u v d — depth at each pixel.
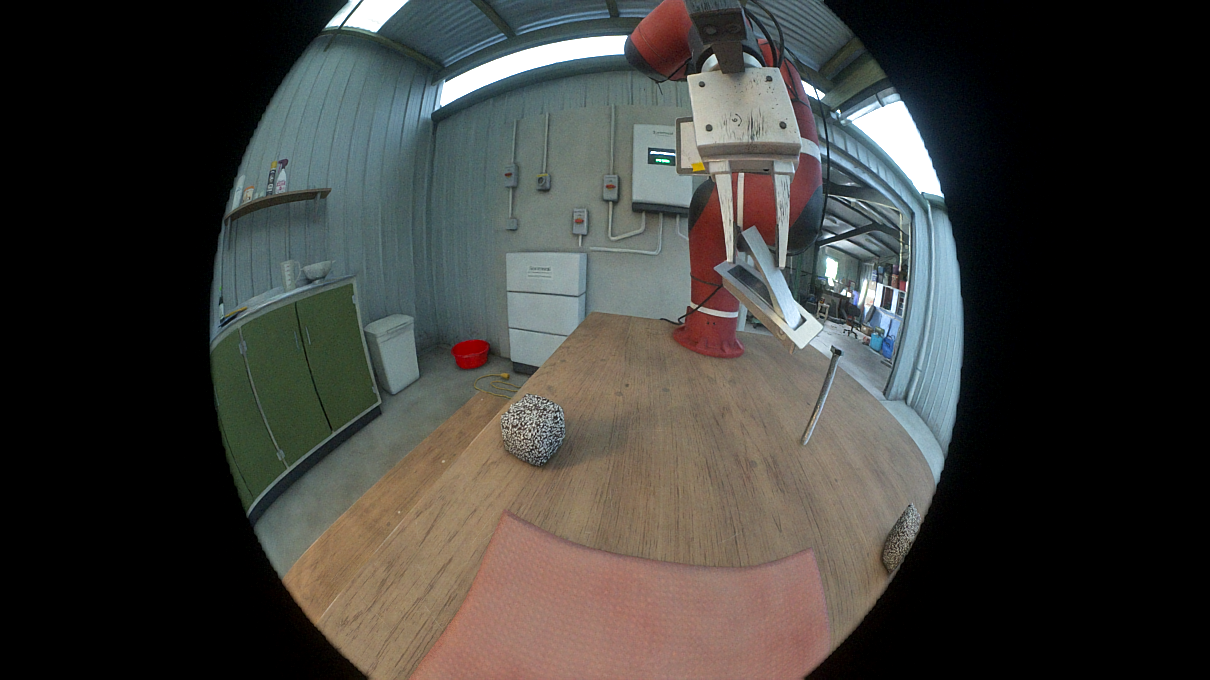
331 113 0.582
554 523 0.168
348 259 1.214
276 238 0.506
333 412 0.786
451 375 1.826
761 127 0.113
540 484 0.207
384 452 0.938
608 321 0.718
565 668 0.060
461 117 1.637
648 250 1.593
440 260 2.158
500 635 0.075
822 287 5.465
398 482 0.423
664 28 0.148
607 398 0.353
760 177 0.324
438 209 2.007
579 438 0.272
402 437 1.084
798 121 0.226
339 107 0.625
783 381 0.383
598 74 1.299
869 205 1.932
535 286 1.679
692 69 0.249
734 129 0.128
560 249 1.759
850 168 0.889
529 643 0.074
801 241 0.304
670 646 0.069
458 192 1.896
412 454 0.522
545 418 0.231
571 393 0.362
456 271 2.119
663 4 0.122
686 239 1.438
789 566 0.092
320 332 0.717
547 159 1.579
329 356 0.781
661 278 1.622
